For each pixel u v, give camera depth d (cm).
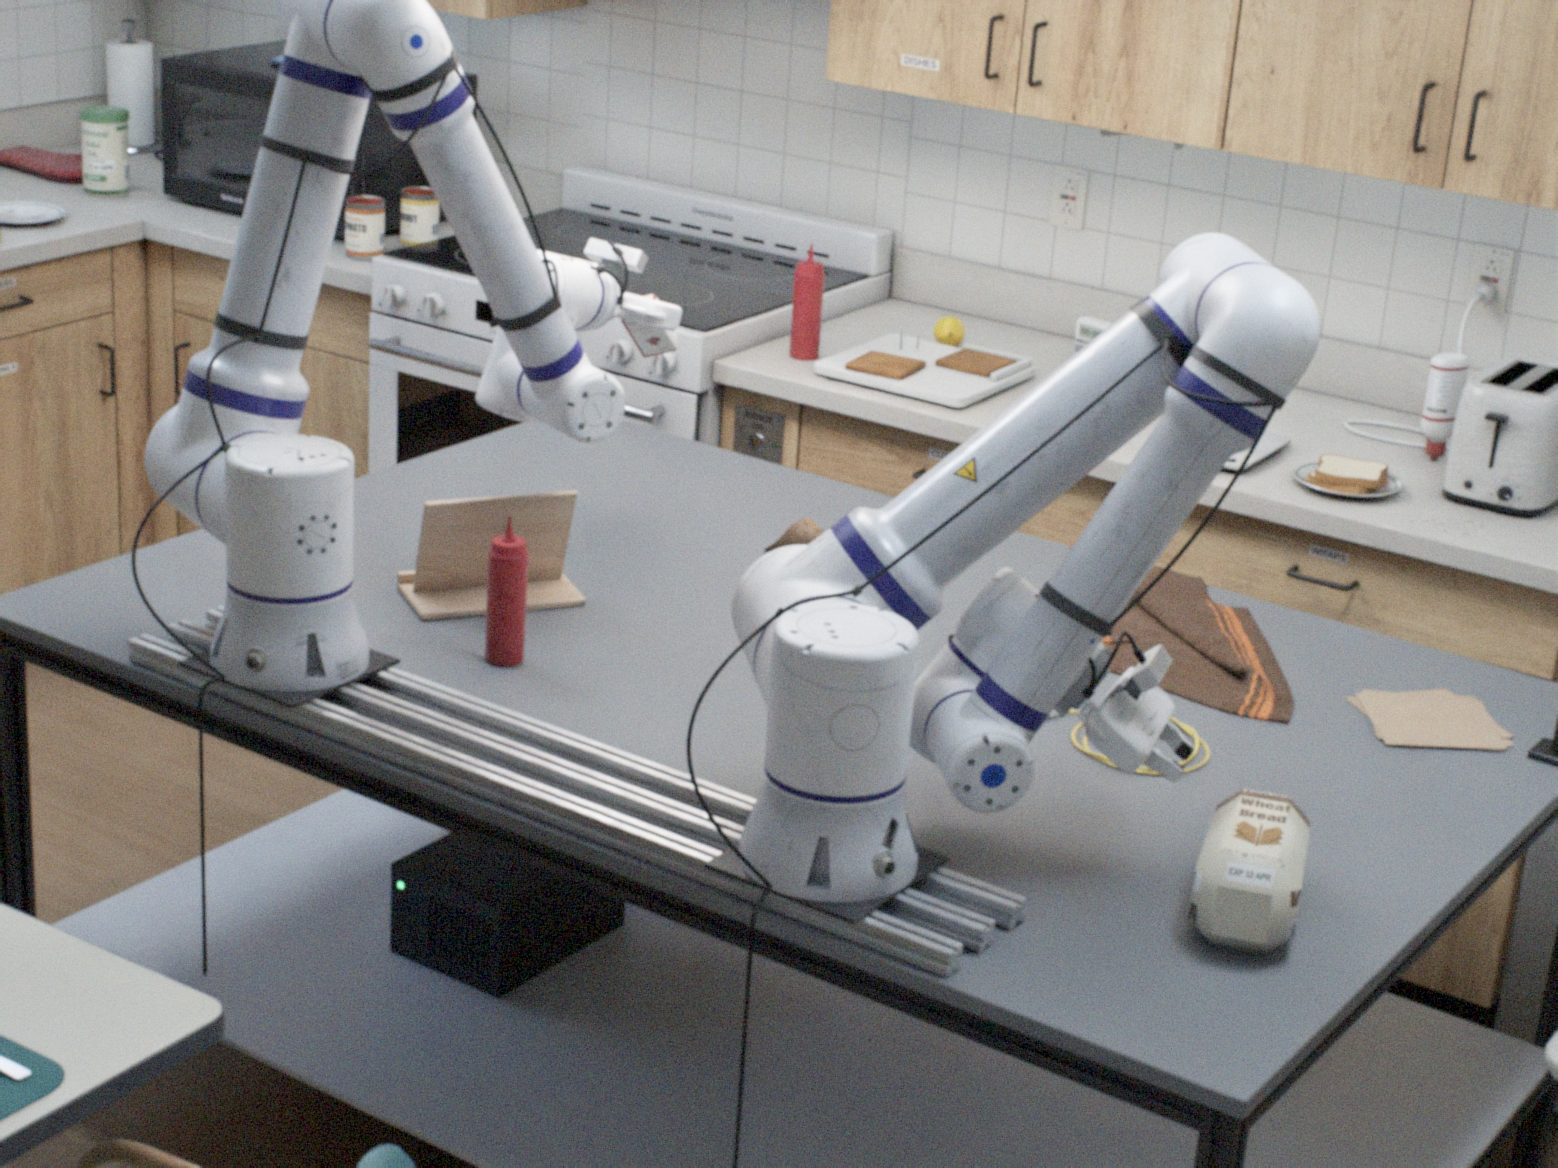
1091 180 472.5
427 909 369.5
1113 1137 343.2
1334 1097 356.2
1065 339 480.6
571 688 337.3
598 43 524.2
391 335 486.6
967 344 459.5
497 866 372.3
